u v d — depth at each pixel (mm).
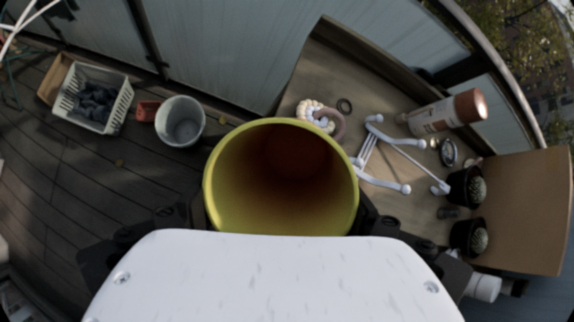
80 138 956
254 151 200
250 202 168
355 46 429
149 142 1094
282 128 231
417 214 487
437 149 530
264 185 203
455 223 527
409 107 512
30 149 803
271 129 224
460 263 75
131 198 1033
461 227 490
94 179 970
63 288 780
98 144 995
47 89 868
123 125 1053
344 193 134
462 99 346
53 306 694
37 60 823
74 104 929
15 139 742
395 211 467
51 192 851
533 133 400
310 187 212
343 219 123
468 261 502
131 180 1043
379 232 90
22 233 701
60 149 900
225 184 143
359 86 471
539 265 265
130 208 1025
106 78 955
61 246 833
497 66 318
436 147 525
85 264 58
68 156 919
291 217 171
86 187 947
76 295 811
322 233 135
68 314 746
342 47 447
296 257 62
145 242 61
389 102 492
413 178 492
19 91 756
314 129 105
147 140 1091
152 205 1066
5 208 645
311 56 445
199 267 53
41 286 696
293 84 427
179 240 65
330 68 455
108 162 1008
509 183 455
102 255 66
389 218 103
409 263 60
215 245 65
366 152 445
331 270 56
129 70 1082
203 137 1185
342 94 456
